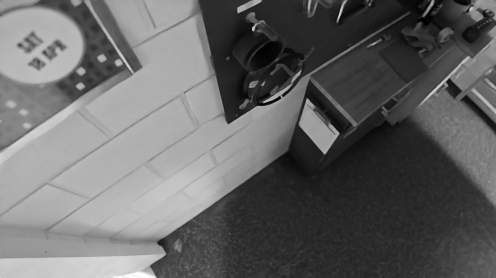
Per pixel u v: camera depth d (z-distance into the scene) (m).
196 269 1.567
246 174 1.660
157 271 1.560
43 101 0.388
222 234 1.653
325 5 0.558
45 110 0.403
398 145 1.875
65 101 0.419
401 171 1.795
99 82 0.440
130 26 0.406
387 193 1.735
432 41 1.042
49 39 0.322
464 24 1.174
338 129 1.077
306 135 1.421
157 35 0.458
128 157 0.701
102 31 0.369
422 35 1.056
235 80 0.712
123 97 0.521
